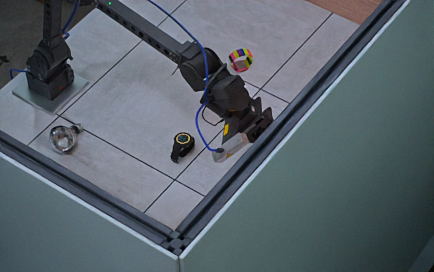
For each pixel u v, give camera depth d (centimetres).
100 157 277.3
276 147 138.2
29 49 412.8
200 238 128.6
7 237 156.4
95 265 142.9
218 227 132.0
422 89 186.3
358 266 206.3
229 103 223.7
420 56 175.4
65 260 148.4
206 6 316.3
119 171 274.0
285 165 142.8
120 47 305.1
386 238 216.1
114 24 311.8
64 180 136.0
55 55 276.4
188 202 266.7
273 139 139.2
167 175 272.8
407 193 213.7
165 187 270.1
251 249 146.7
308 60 300.1
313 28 309.0
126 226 130.2
